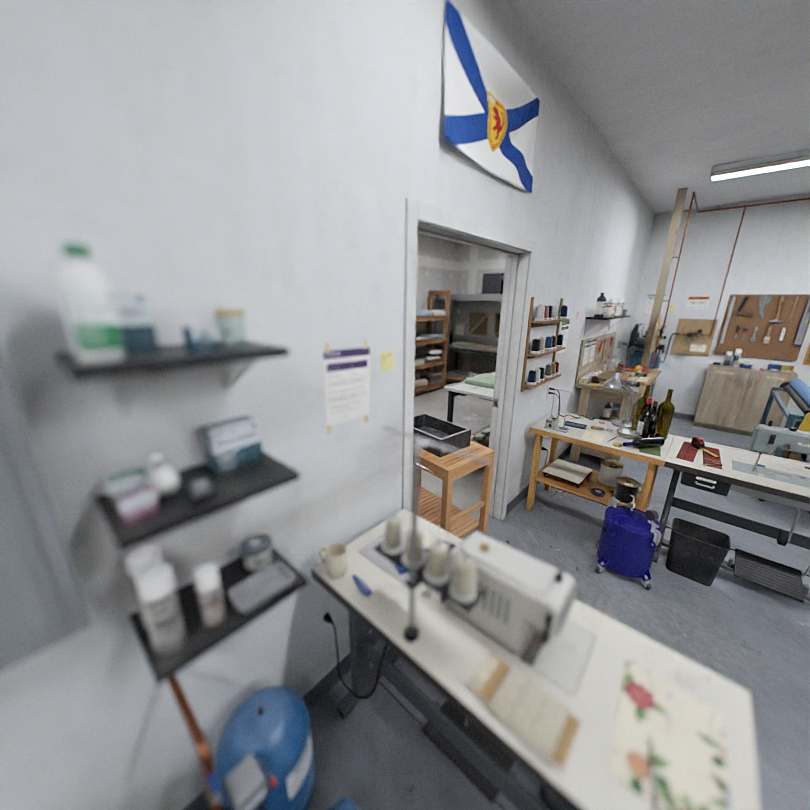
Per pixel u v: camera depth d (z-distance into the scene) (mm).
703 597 2084
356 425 1360
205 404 922
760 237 4397
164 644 784
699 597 2083
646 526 2109
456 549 1059
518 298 2308
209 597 836
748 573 2134
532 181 1982
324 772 1288
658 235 5056
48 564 671
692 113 2394
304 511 1250
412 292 1429
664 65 1918
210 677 1099
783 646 1790
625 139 2785
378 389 1412
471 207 1640
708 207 4652
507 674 885
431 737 1275
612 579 2210
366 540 1410
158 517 712
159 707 995
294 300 1055
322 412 1221
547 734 763
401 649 973
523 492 3081
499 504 2754
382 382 1422
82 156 664
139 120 714
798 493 1810
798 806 1218
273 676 1298
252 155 886
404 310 1429
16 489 615
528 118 1843
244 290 938
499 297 5981
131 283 757
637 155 3081
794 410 4514
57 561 680
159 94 729
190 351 723
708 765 734
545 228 2312
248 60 837
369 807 1201
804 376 4394
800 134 2664
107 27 655
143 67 702
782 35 1694
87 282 560
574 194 2575
